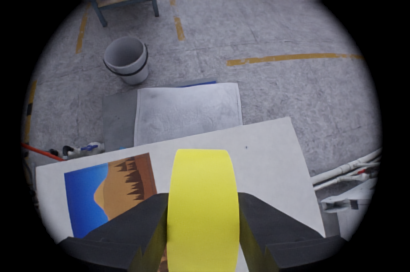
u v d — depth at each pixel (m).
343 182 1.072
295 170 0.350
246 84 1.241
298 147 0.366
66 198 0.305
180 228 0.100
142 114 0.980
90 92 1.152
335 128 1.188
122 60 1.158
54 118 1.080
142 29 1.345
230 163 0.129
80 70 1.201
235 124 0.965
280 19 1.492
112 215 0.303
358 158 1.131
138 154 0.341
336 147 1.144
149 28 1.351
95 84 1.172
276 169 0.349
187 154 0.140
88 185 0.316
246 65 1.292
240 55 1.317
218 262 0.100
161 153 0.344
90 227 0.293
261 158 0.354
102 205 0.307
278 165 0.351
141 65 1.039
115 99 1.039
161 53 1.278
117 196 0.314
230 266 0.101
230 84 1.066
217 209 0.104
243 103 1.194
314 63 1.356
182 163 0.127
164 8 1.436
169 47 1.299
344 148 1.146
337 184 1.066
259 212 0.095
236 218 0.102
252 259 0.072
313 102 1.238
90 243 0.056
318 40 1.453
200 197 0.108
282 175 0.346
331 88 1.293
